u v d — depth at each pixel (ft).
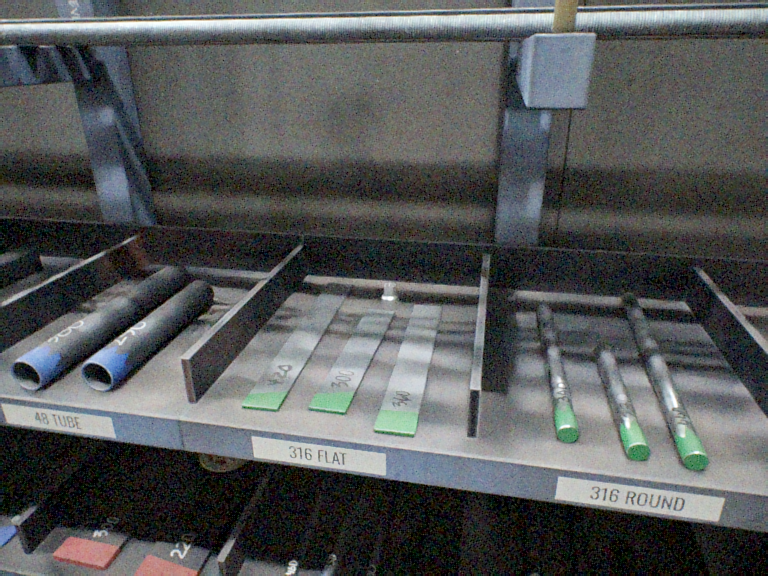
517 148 3.150
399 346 2.829
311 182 3.776
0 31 2.059
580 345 2.822
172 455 3.767
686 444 2.003
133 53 3.670
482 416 2.283
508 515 3.307
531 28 1.707
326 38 1.859
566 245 3.594
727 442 2.120
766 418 2.255
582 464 2.015
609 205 3.440
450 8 3.185
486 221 3.638
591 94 3.214
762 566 2.968
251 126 3.705
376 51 3.358
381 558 3.035
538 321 2.985
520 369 2.616
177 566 2.952
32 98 3.950
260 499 3.181
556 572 2.944
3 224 4.075
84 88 3.540
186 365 2.302
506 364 2.658
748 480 1.933
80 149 4.035
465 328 3.005
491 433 2.182
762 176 3.204
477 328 2.513
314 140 3.655
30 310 2.954
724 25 1.605
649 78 3.122
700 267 3.187
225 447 2.290
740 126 3.126
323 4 3.314
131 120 3.745
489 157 3.472
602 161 3.347
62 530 3.232
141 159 3.880
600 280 3.336
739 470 1.979
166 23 1.934
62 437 3.984
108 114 3.578
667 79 3.107
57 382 2.546
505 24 1.715
